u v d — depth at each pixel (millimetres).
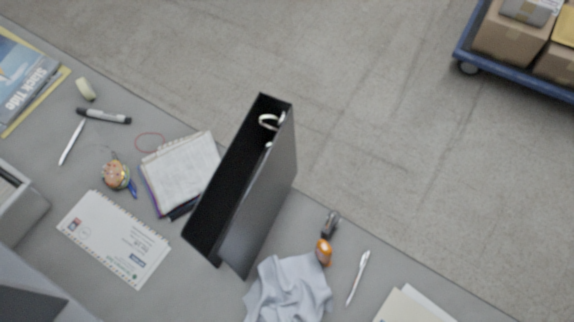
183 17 2336
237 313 872
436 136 2007
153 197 968
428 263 1782
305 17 2307
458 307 862
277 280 866
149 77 2190
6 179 935
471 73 2102
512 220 1840
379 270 895
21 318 404
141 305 884
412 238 1825
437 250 1802
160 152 1000
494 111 2048
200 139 1004
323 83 2141
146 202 971
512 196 1882
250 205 704
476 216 1853
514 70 1915
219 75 2181
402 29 2255
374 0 2337
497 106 2058
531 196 1879
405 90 2110
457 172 1934
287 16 2314
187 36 2284
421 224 1847
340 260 906
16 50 1130
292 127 773
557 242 1798
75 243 940
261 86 2147
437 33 2237
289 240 926
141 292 894
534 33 1742
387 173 1943
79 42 2293
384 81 2134
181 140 1015
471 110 2054
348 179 1938
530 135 1993
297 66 2186
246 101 2116
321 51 2217
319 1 2347
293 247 920
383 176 1938
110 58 2245
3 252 483
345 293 880
